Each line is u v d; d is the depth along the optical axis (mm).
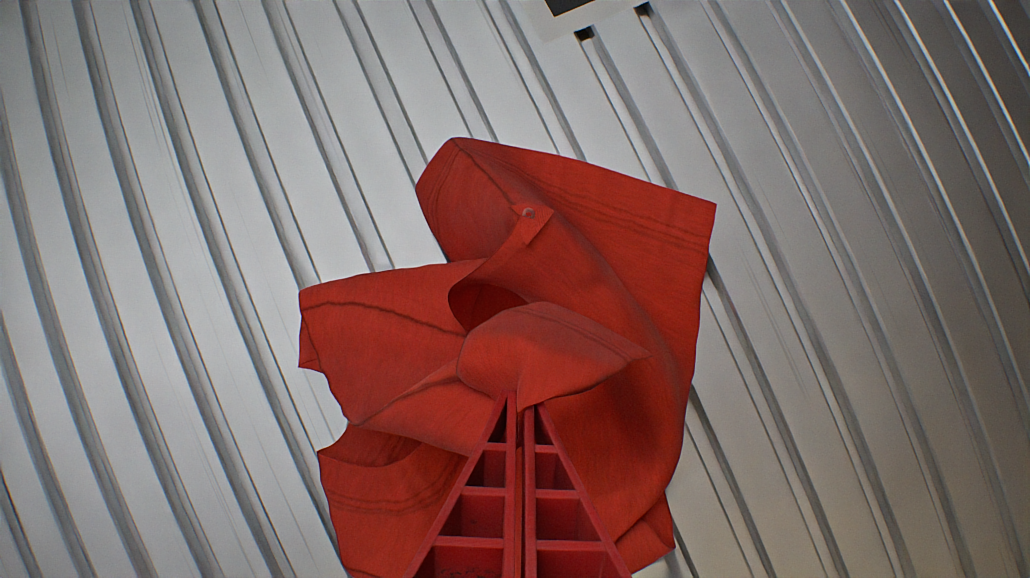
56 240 345
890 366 352
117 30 360
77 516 327
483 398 225
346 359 308
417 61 359
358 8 364
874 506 346
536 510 177
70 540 329
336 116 355
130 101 355
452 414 225
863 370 343
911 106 362
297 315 342
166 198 348
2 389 334
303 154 352
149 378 337
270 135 353
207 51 359
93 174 349
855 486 336
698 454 337
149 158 351
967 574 337
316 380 338
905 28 374
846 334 345
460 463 317
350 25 374
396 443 298
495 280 269
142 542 327
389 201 350
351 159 352
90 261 352
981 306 358
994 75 366
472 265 320
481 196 292
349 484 301
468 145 335
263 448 334
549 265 261
